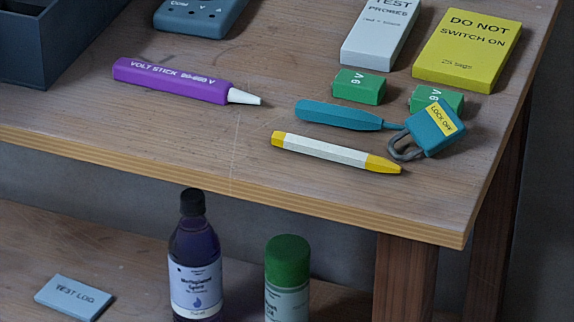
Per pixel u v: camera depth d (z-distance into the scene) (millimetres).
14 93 1250
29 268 1988
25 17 1208
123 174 2038
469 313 1844
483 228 1752
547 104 1706
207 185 1163
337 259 1983
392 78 1278
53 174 2092
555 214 1800
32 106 1232
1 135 1218
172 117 1220
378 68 1286
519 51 1324
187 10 1339
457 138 1172
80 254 2017
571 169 1749
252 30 1347
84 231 2062
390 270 1193
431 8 1390
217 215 2017
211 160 1167
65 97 1245
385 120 1221
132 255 2018
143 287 1960
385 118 1223
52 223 2076
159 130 1203
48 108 1230
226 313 1918
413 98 1220
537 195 1792
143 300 1936
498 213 1730
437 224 1100
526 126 1672
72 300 1918
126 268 1993
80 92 1252
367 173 1155
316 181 1145
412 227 1109
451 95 1224
